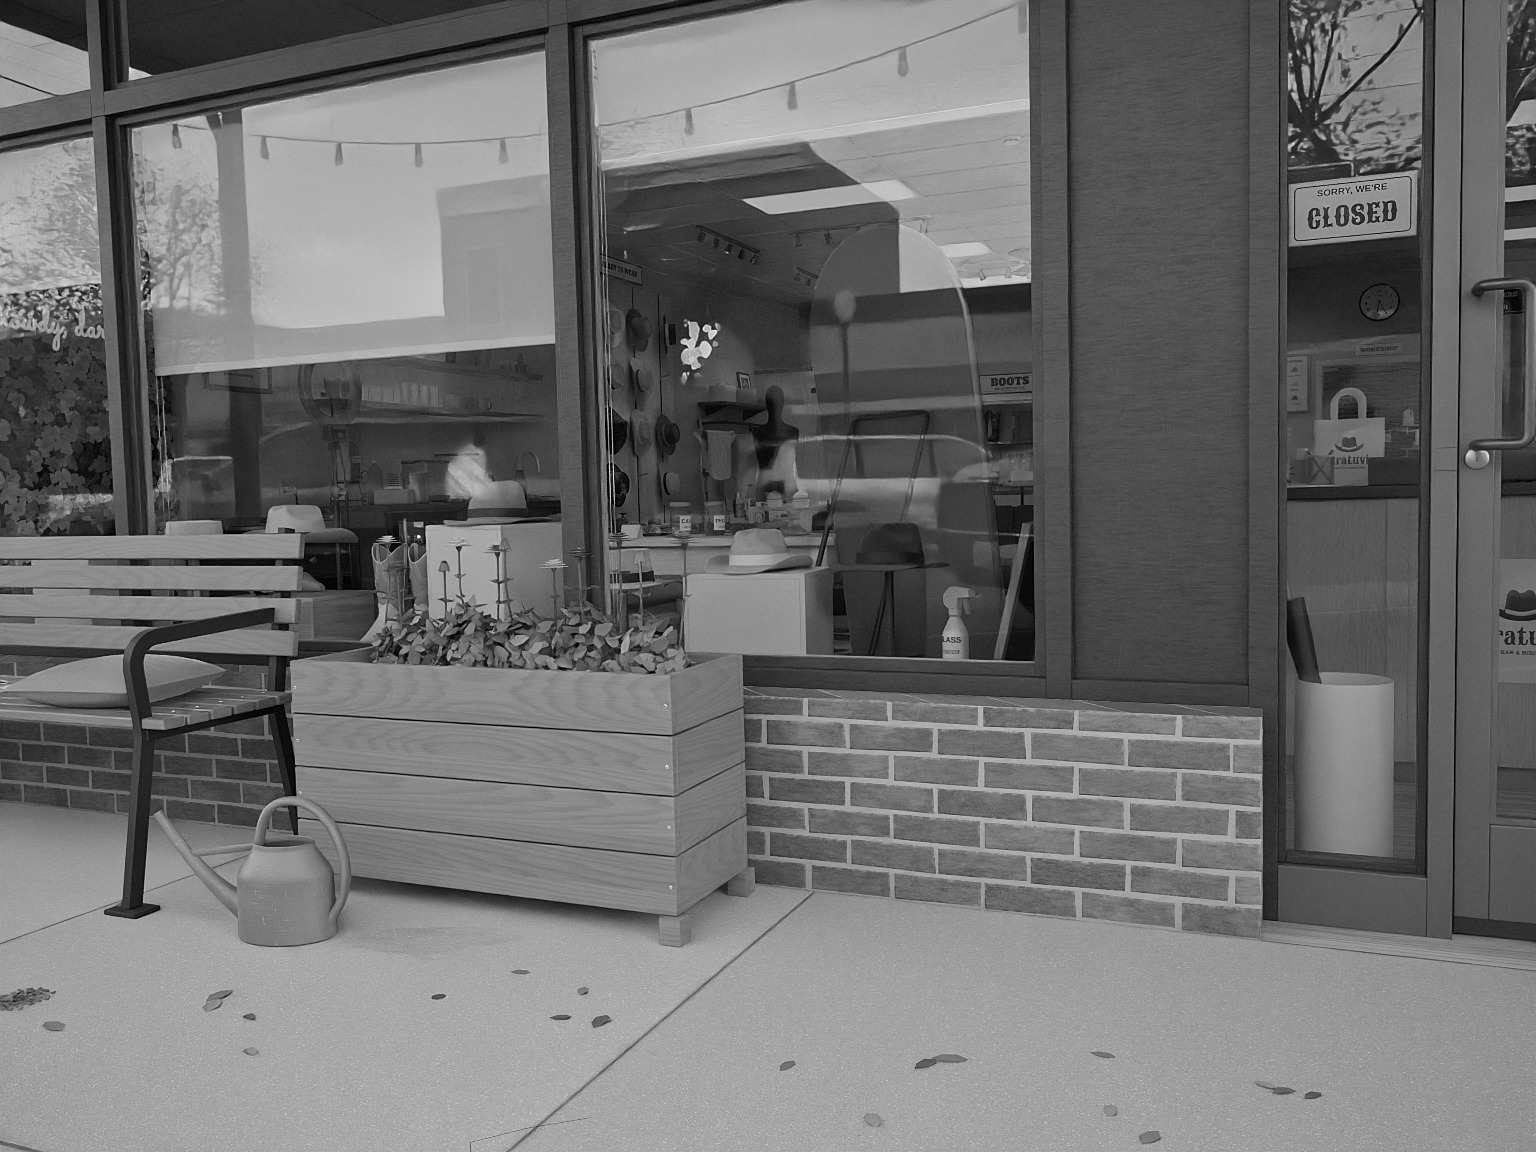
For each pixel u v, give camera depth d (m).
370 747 2.838
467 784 2.738
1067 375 2.704
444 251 3.458
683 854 2.579
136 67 6.041
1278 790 2.617
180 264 3.843
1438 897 2.489
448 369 8.334
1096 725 2.603
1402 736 3.739
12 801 3.956
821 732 2.847
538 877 2.681
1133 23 2.636
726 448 11.914
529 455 9.484
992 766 2.697
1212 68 2.581
